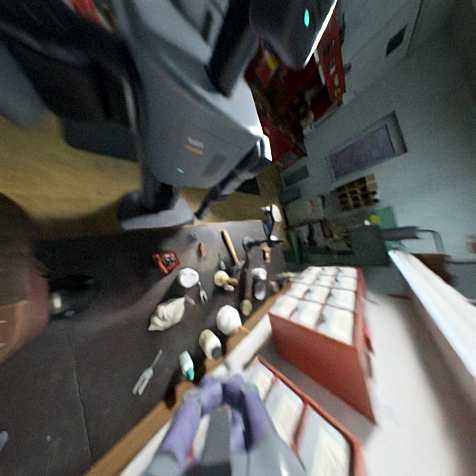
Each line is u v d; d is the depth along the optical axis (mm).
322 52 1259
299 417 251
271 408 226
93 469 298
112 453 317
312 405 230
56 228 816
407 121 1857
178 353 463
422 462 228
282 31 135
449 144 1644
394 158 1999
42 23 120
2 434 238
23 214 184
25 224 183
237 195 2123
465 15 1338
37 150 825
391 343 437
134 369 380
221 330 563
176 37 183
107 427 327
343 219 2563
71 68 139
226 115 234
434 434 253
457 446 235
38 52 124
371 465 236
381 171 2122
